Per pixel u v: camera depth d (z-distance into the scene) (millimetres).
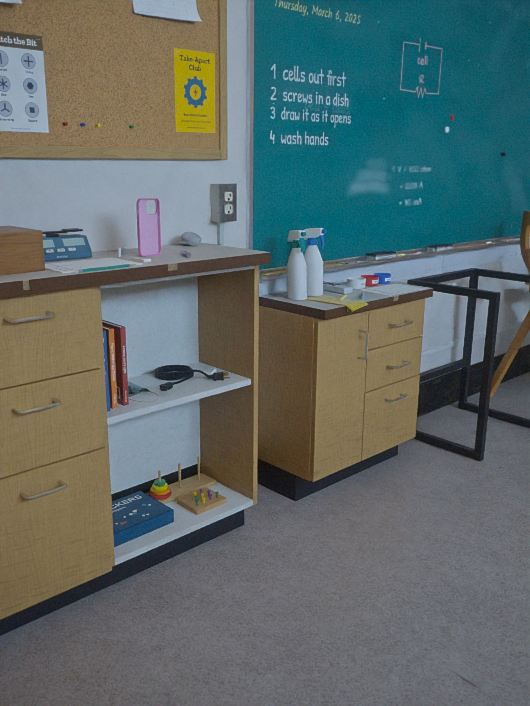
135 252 1953
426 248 3051
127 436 2157
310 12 2318
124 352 1846
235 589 1957
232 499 2221
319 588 1965
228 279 2113
